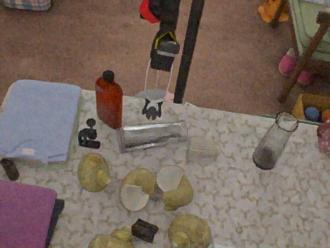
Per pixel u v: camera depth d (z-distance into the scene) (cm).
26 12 226.9
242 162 115.2
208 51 222.5
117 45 217.4
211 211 104.8
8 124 107.7
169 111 123.4
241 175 112.5
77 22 225.7
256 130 122.7
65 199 102.1
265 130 123.0
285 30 242.6
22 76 196.9
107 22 228.2
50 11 229.4
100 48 214.7
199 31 232.1
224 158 115.3
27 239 86.7
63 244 94.9
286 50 231.1
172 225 95.7
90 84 198.5
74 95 115.6
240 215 104.9
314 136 123.7
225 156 115.8
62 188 103.8
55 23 223.4
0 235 86.6
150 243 97.5
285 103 205.4
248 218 104.6
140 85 201.7
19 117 109.6
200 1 127.9
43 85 117.5
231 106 199.9
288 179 113.4
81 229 97.7
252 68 218.3
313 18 182.9
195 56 218.8
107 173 101.7
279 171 114.6
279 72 219.0
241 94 205.6
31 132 107.4
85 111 119.8
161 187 102.5
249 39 233.0
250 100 203.8
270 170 114.4
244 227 102.9
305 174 114.8
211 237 96.6
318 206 108.8
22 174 104.9
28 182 103.7
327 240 102.9
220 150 116.9
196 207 104.9
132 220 100.7
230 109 198.7
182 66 155.4
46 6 225.8
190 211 104.0
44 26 221.0
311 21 181.4
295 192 110.9
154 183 100.5
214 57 220.1
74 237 96.3
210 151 112.0
